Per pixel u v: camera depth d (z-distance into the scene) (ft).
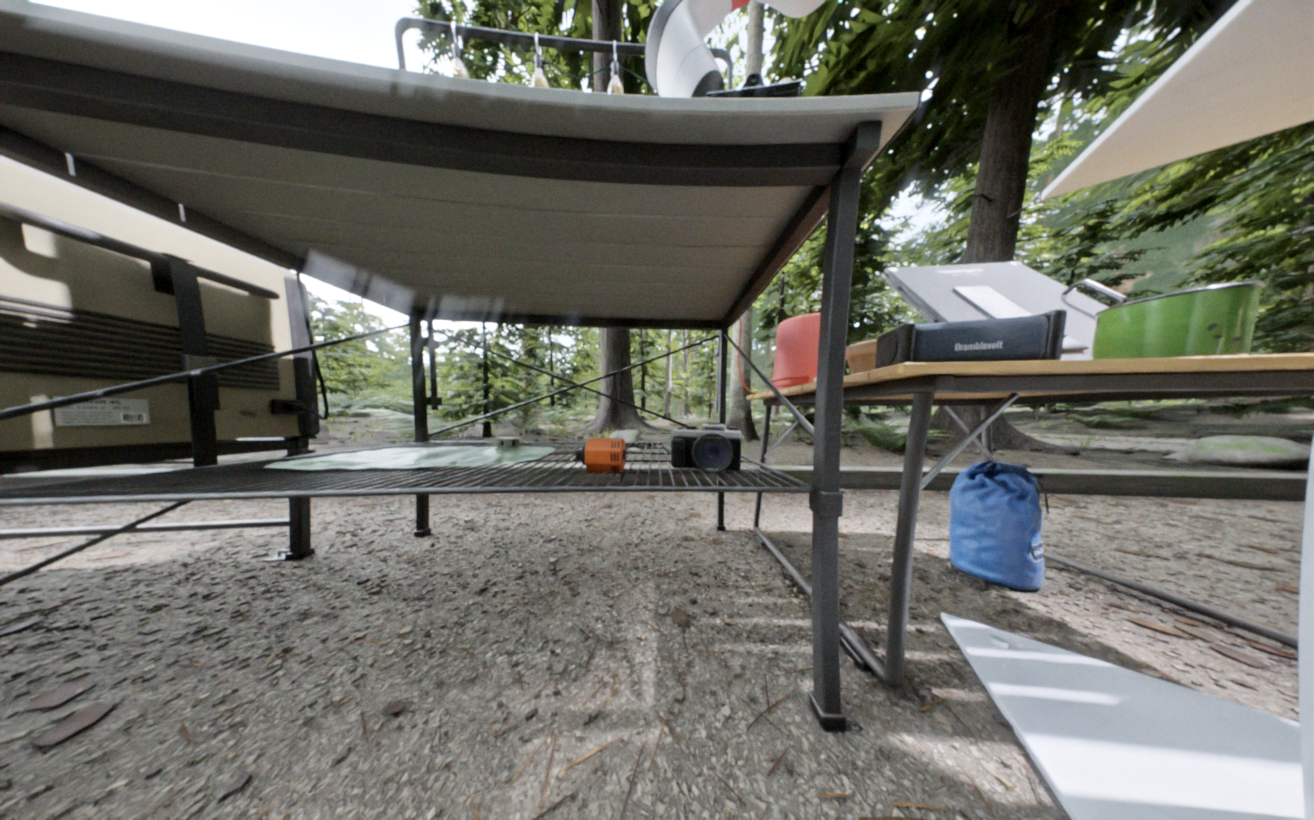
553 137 1.085
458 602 1.958
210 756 1.211
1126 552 3.001
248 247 1.844
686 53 1.733
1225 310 1.228
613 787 1.034
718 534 2.981
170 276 1.947
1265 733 1.363
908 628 1.787
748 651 1.550
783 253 1.644
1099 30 11.685
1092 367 1.185
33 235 1.664
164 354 1.960
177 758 1.223
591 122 1.040
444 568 2.375
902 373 1.192
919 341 1.352
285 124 1.064
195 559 2.708
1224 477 5.117
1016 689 1.421
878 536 3.061
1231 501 4.998
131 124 1.129
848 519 3.519
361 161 1.264
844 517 3.583
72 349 1.723
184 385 2.027
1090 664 1.601
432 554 2.609
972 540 2.371
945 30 9.462
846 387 1.748
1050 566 2.606
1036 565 2.229
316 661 1.580
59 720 1.409
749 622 1.759
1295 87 1.145
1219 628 2.024
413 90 0.990
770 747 1.150
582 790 1.029
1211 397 1.955
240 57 0.969
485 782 1.060
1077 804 1.056
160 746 1.270
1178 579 2.564
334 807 1.038
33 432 1.645
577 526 3.167
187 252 2.063
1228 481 5.119
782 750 1.144
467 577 2.233
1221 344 1.232
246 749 1.225
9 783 1.206
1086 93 12.809
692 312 2.754
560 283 2.205
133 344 1.874
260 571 2.460
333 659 1.583
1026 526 2.214
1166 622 2.033
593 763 1.095
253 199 1.551
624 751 1.127
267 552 2.773
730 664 1.478
